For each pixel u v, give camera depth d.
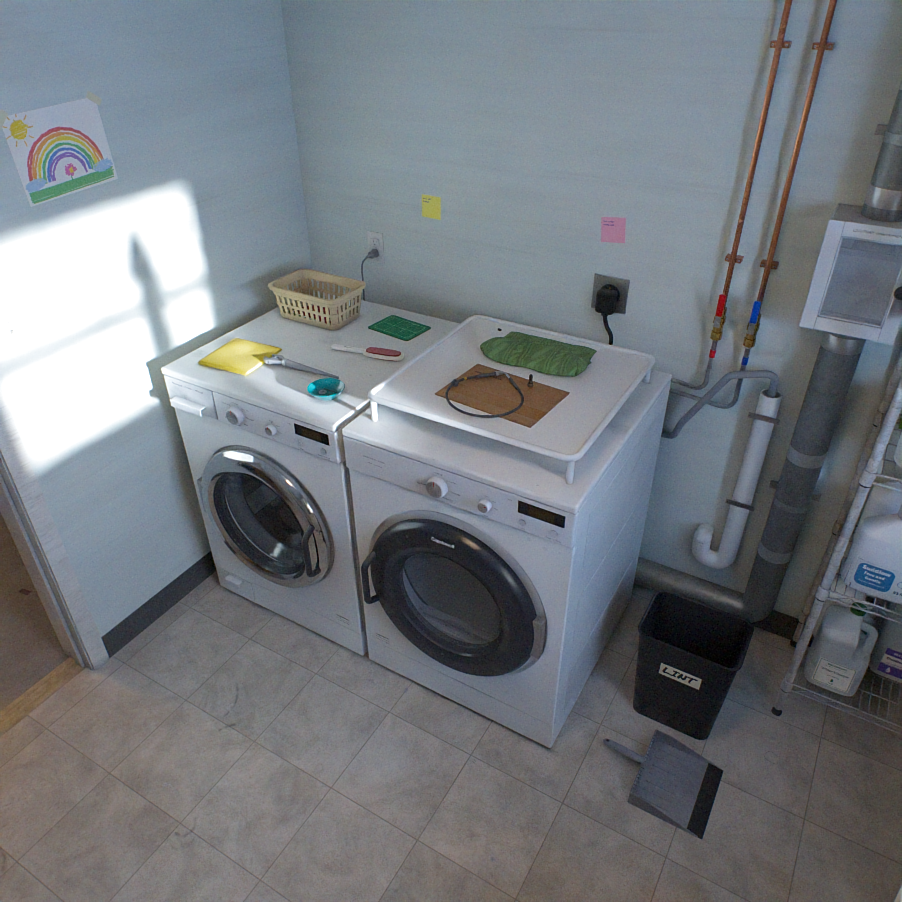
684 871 1.976
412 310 2.788
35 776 2.227
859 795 2.146
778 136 1.884
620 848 2.029
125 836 2.073
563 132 2.162
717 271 2.131
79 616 2.421
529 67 2.121
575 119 2.126
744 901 1.913
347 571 2.348
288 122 2.613
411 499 2.012
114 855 2.030
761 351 2.180
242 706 2.425
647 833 2.062
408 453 1.907
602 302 2.309
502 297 2.552
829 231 1.789
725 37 1.838
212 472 2.377
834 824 2.077
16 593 2.866
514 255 2.447
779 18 1.762
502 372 2.055
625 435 1.952
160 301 2.357
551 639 1.999
